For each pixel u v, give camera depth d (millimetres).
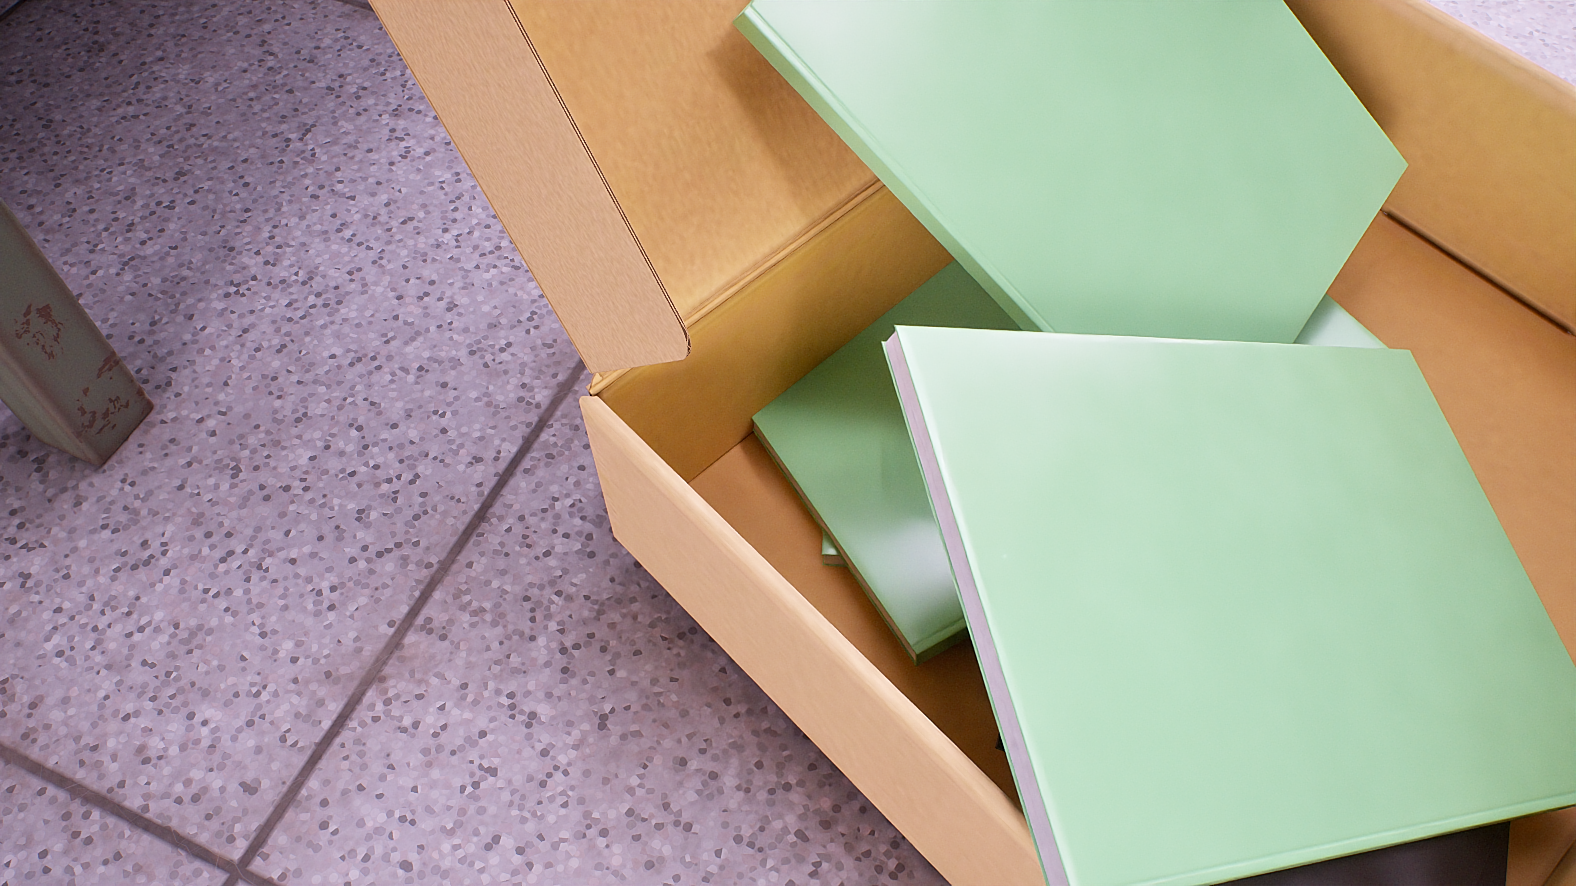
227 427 521
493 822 429
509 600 476
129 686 457
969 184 412
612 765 440
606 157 382
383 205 591
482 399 528
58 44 657
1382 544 412
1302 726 358
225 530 493
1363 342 491
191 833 427
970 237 412
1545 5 669
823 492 467
